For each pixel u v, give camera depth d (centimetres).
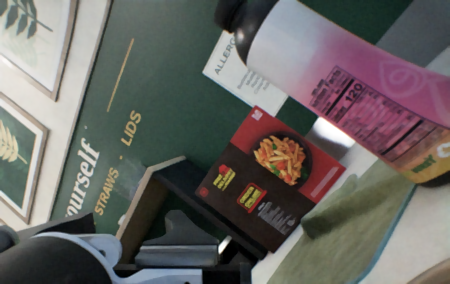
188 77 76.0
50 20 88.9
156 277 13.1
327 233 34.2
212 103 75.8
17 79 104.3
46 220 127.2
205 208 67.9
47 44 92.7
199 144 81.6
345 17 58.0
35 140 111.4
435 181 19.2
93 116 93.5
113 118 90.6
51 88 98.7
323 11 59.0
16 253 10.6
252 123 56.2
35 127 108.9
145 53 78.4
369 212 27.1
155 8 72.7
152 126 85.8
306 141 54.0
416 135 18.1
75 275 10.9
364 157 45.9
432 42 55.1
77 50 89.2
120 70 83.4
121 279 13.1
